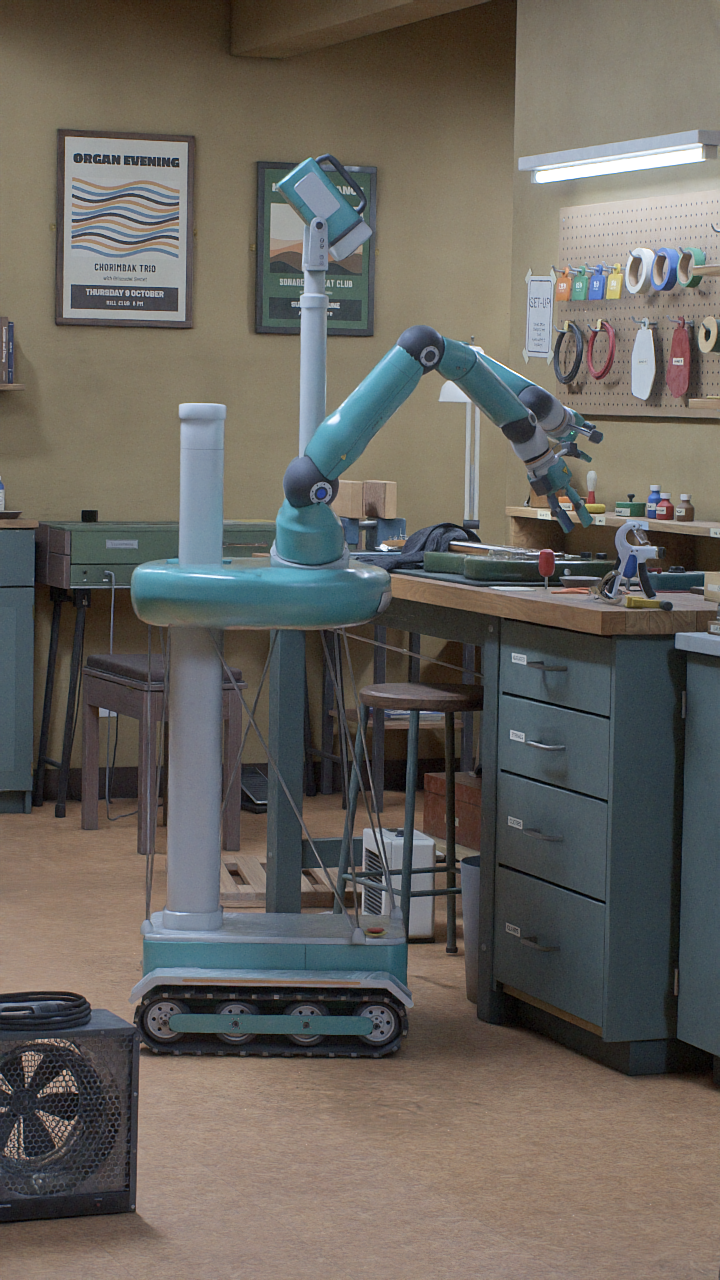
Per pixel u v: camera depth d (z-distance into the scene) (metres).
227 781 8.799
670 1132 5.521
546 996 6.193
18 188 9.635
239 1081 5.865
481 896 6.482
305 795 10.062
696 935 5.837
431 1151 5.349
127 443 9.829
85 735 9.158
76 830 9.164
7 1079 4.946
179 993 6.088
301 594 5.985
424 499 10.211
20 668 9.441
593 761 5.978
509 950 6.360
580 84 7.527
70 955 7.138
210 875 6.222
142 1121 5.529
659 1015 5.980
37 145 9.646
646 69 7.194
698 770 5.822
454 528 7.177
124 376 9.807
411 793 6.801
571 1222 4.905
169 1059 6.046
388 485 7.607
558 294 7.520
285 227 9.944
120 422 9.815
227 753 8.796
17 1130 4.992
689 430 7.013
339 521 6.383
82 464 9.781
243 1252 4.699
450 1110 5.659
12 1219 4.834
